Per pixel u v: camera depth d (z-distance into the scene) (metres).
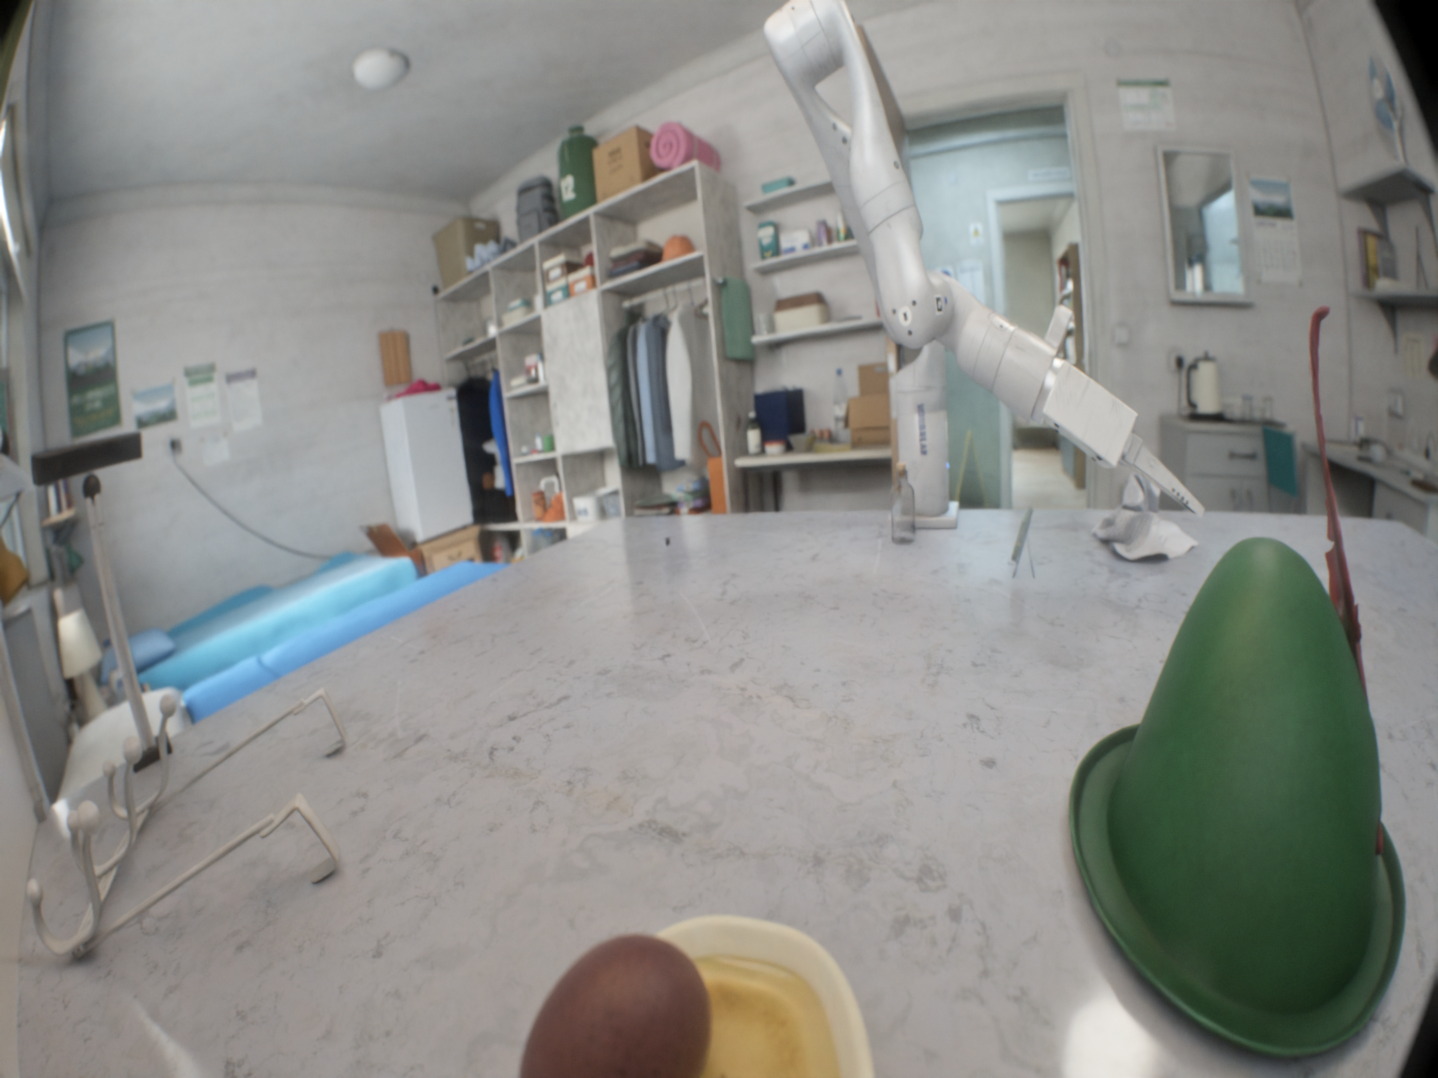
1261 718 0.152
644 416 2.991
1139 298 1.928
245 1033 0.186
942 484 0.857
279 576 2.852
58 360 1.485
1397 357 0.881
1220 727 0.170
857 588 0.663
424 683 0.587
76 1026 0.135
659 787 0.370
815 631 0.568
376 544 3.409
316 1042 0.192
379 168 2.955
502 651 0.648
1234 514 0.651
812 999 0.195
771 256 2.750
